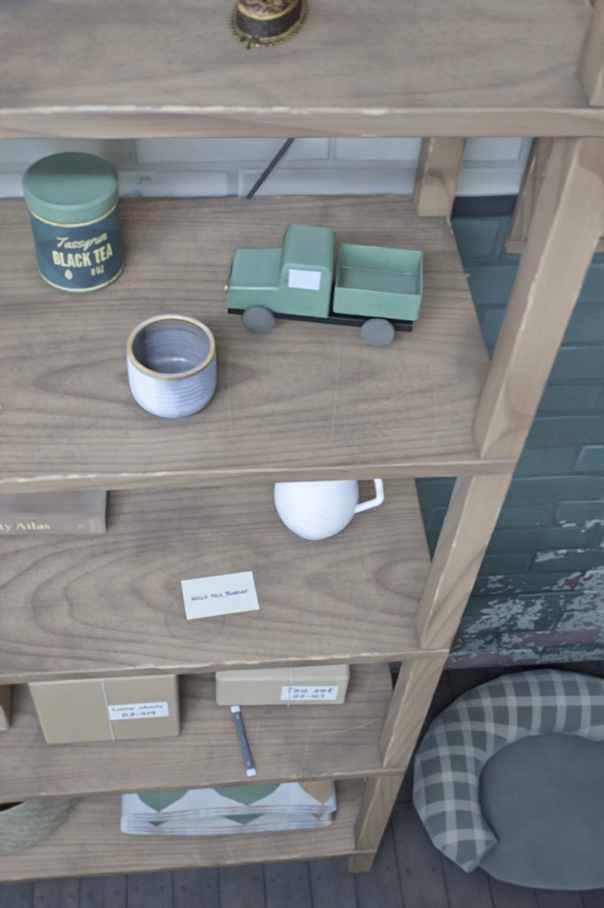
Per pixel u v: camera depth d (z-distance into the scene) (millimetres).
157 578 1295
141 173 1162
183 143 1135
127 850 1809
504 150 1182
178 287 1088
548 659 2212
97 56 680
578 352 1462
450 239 1164
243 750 1542
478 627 2072
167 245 1129
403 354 1046
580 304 1391
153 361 994
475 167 1200
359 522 1368
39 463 933
